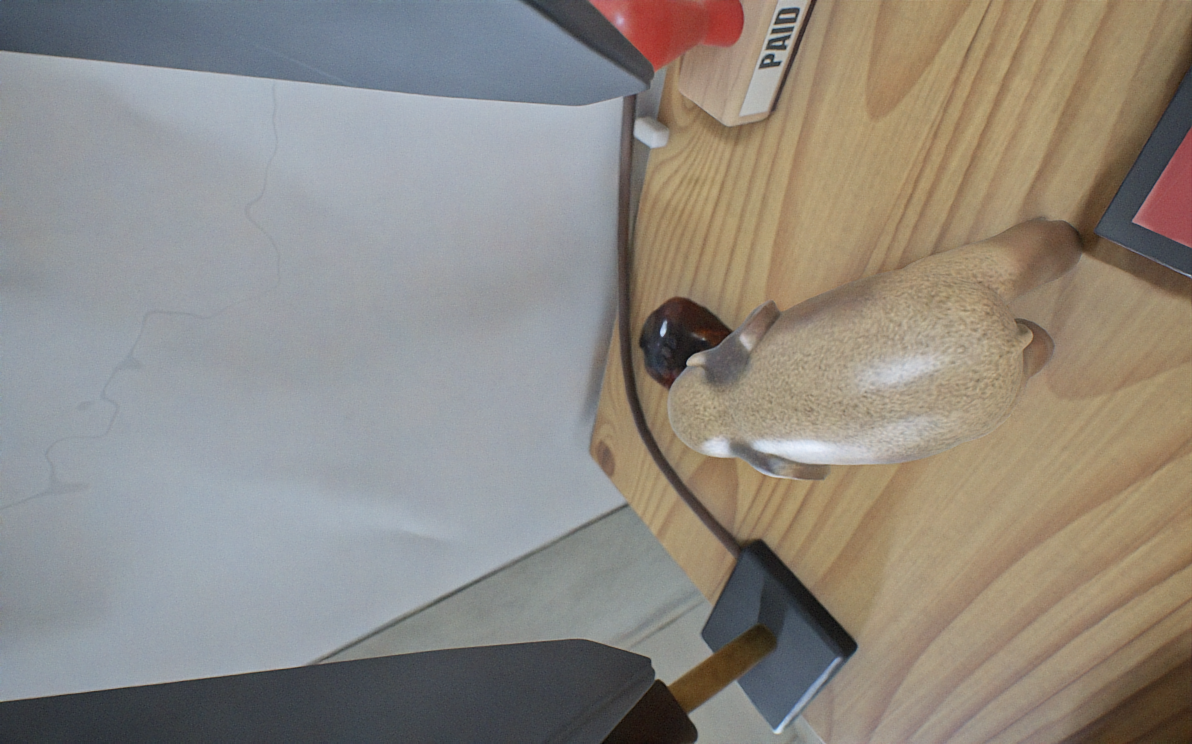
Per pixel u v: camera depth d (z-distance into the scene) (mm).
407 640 495
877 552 259
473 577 496
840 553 276
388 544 408
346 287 278
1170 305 159
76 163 197
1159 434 169
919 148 198
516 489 452
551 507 496
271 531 343
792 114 231
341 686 79
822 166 228
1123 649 192
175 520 303
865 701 289
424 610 481
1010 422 200
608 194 329
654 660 1103
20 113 182
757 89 220
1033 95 170
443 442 377
